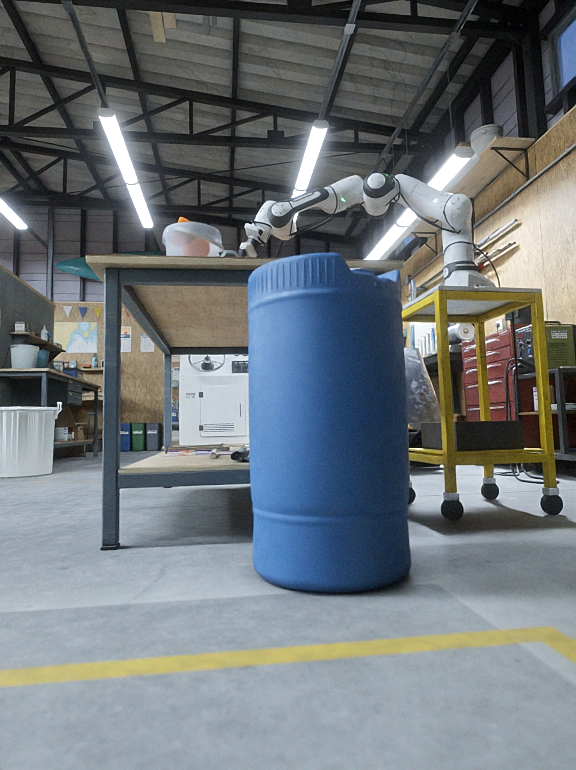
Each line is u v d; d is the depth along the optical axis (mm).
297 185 5884
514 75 3996
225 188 7507
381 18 3665
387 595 915
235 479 1373
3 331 4946
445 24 3727
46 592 979
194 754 481
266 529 997
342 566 920
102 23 4532
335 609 851
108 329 1371
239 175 7043
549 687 586
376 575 932
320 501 931
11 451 3547
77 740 507
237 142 5174
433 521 1595
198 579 1040
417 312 1867
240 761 469
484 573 1034
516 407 2886
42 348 5691
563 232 3428
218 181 6870
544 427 1680
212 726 525
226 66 4908
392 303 1027
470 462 1619
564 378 3059
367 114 5464
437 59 4010
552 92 3598
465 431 1690
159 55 4854
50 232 6488
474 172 4169
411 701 563
